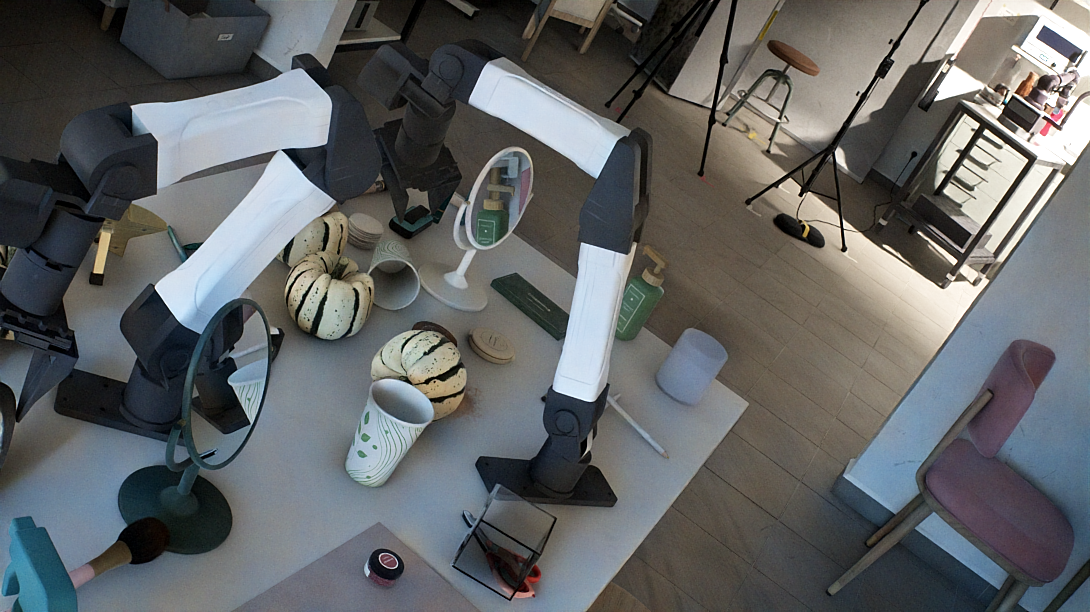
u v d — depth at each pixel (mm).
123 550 1028
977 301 3271
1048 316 3168
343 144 1100
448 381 1408
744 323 4378
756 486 3376
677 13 6704
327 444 1348
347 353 1525
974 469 2981
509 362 1708
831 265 5521
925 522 3466
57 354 1003
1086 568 3181
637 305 1912
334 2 3930
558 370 1406
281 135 1068
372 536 1248
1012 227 6380
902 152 7406
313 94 1070
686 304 4260
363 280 1511
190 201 1653
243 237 1136
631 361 1899
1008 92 6720
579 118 1305
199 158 1019
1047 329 3177
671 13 6745
